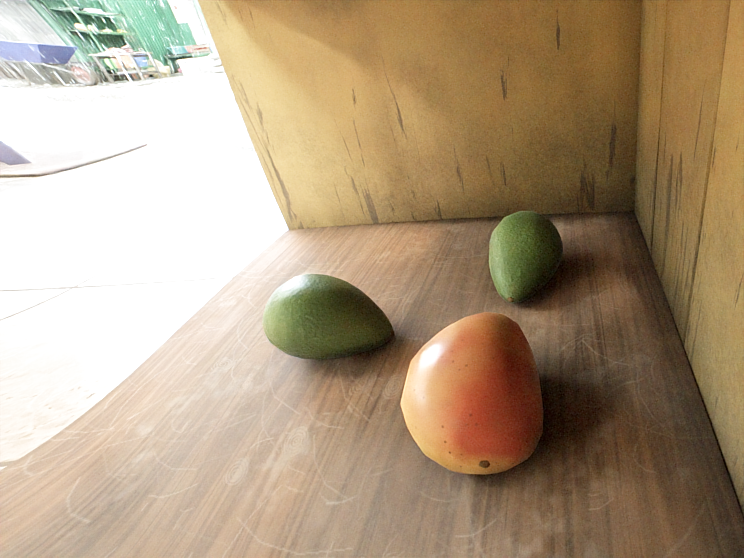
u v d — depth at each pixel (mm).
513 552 185
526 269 340
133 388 246
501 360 214
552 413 257
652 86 370
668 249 349
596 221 498
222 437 222
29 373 366
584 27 397
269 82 374
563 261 416
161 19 7660
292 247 433
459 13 372
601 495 212
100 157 1182
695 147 255
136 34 6861
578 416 256
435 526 193
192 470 200
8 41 5076
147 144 1360
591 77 428
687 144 272
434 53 390
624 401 267
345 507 196
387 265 403
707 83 224
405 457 225
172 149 1273
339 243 441
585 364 295
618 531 196
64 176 1017
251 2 329
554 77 422
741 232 193
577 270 402
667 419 255
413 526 191
